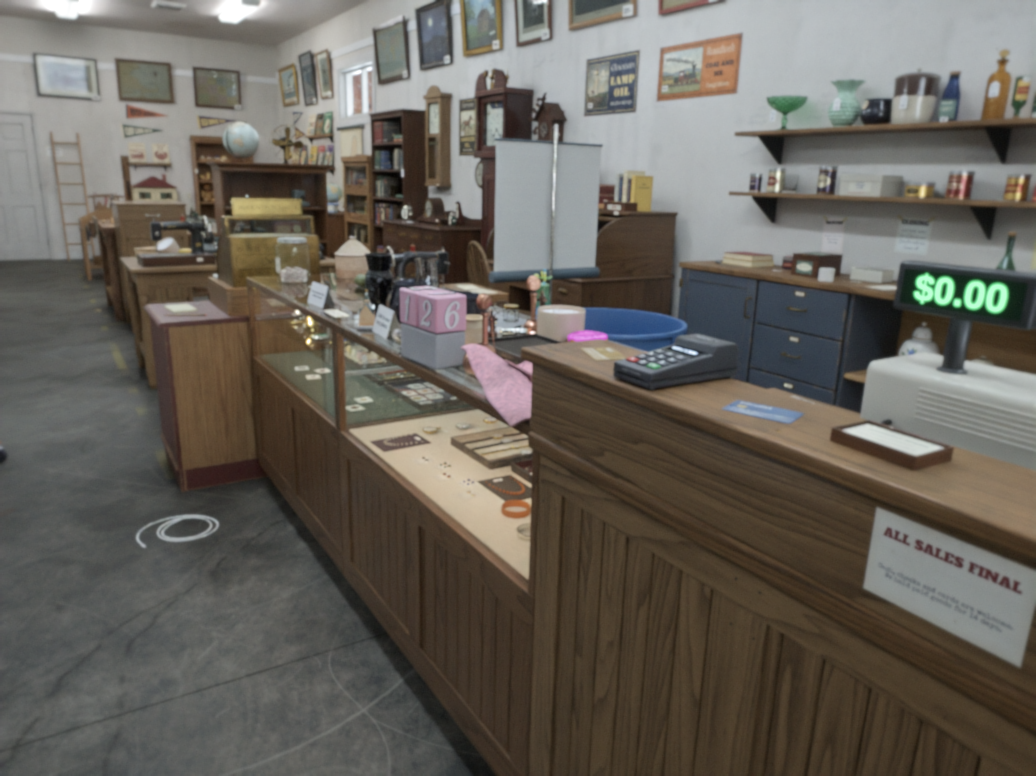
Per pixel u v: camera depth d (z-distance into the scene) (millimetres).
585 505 1218
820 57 3935
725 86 4484
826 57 3906
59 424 4041
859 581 773
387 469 1990
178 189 11898
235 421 3284
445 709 1955
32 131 10736
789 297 3730
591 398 1129
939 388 875
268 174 7059
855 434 807
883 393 935
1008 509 658
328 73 10034
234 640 2220
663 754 1136
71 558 2660
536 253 4175
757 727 963
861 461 764
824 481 795
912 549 719
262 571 2608
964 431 854
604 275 4657
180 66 11508
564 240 4253
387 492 1989
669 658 1095
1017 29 3148
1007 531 624
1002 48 3205
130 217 6078
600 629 1236
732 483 907
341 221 9473
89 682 2022
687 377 1026
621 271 4720
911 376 903
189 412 3173
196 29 10853
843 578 789
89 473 3404
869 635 764
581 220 4282
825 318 3570
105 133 11204
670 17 4796
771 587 906
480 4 6621
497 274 4047
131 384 4828
